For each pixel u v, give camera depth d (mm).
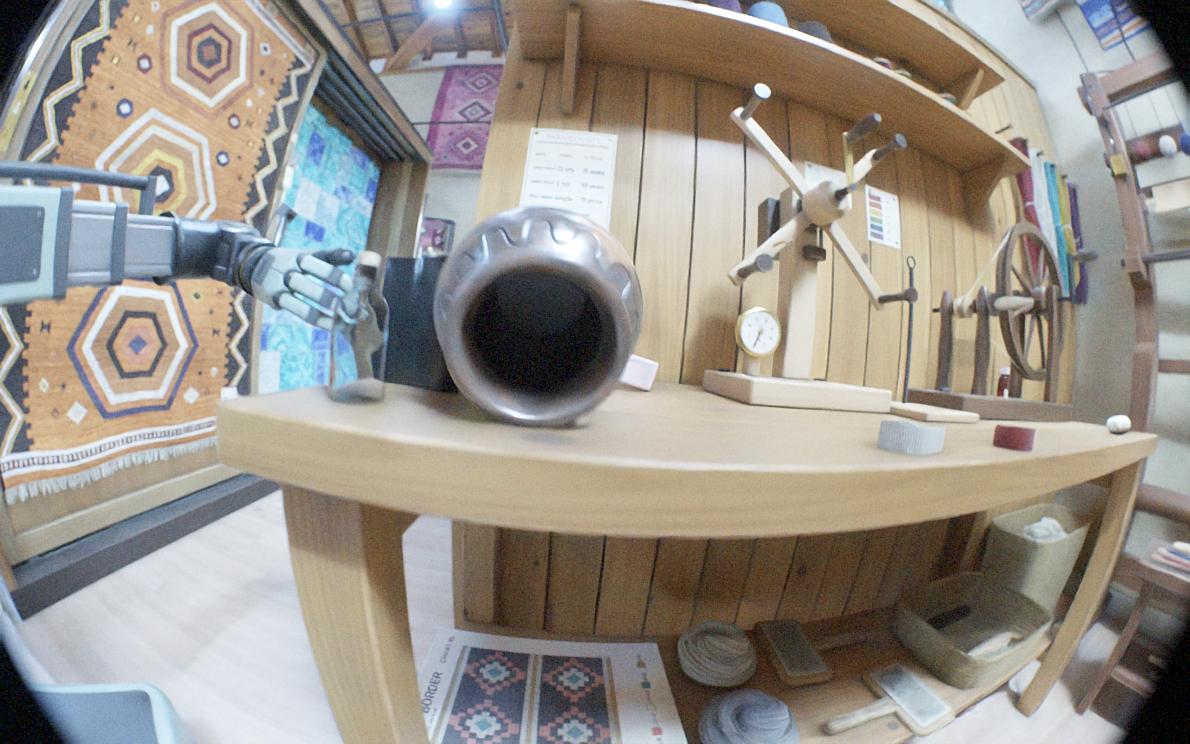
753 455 196
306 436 165
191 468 936
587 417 275
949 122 584
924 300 758
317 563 194
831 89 642
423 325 325
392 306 328
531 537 738
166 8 379
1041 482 187
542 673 527
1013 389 572
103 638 265
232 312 1129
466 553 650
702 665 519
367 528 203
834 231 493
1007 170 632
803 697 461
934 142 681
